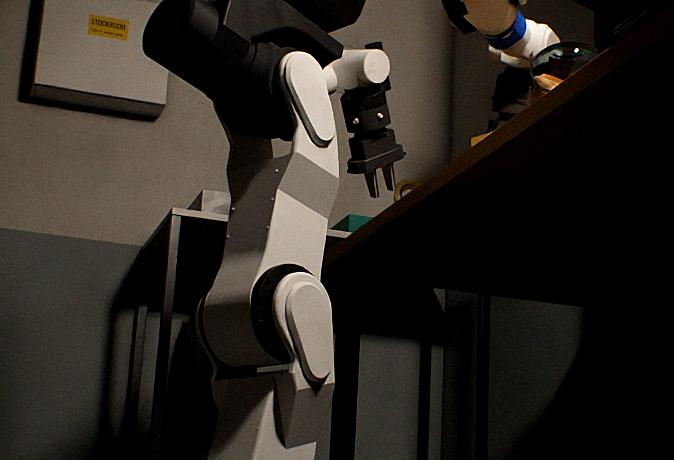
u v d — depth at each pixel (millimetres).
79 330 3283
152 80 3398
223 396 1806
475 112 3619
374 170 2403
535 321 3071
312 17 1887
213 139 3536
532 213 2032
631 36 1416
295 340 1708
